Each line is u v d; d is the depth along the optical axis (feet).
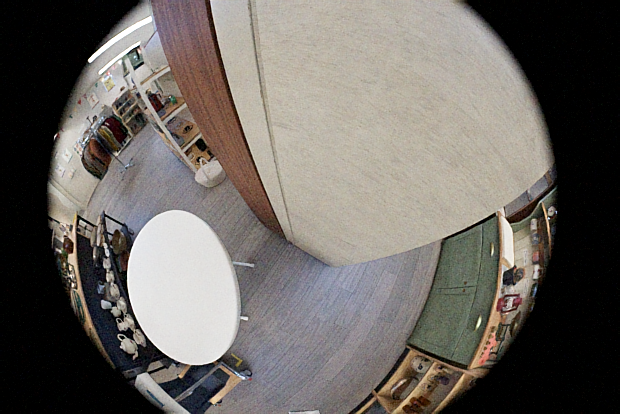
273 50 0.403
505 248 1.231
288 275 3.957
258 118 0.797
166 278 1.696
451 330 1.533
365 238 1.274
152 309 1.356
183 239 2.044
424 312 3.031
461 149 0.310
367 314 3.353
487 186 0.292
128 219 4.444
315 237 2.200
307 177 1.034
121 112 5.619
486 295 1.190
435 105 0.284
